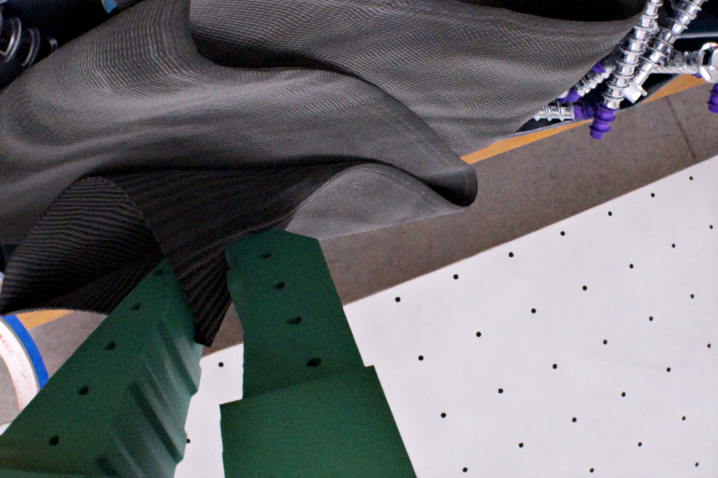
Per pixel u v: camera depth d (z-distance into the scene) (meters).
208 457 0.340
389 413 0.057
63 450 0.068
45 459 0.067
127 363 0.083
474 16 0.073
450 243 0.585
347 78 0.085
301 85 0.082
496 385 0.355
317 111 0.100
